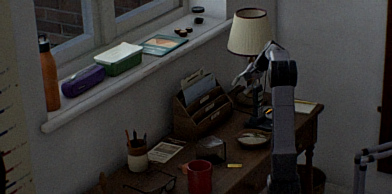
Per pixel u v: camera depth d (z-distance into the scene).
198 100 3.021
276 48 2.343
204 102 3.063
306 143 3.203
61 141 2.526
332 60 3.625
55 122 2.438
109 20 2.918
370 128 3.646
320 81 3.702
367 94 3.589
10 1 2.209
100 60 2.751
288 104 2.230
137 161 2.741
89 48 2.876
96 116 2.660
